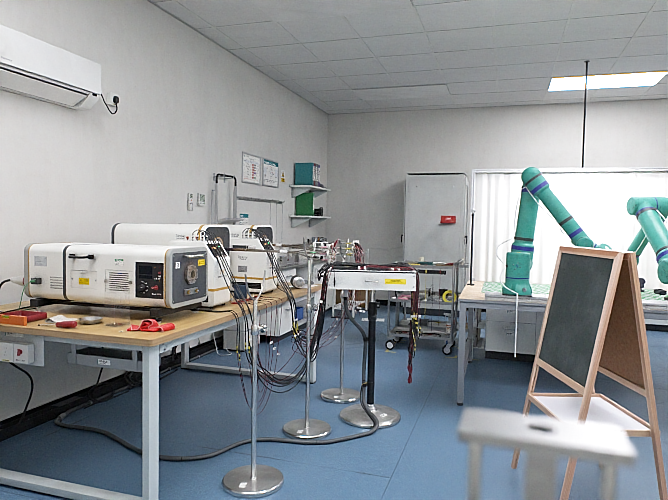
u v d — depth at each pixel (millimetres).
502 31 4763
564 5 4182
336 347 5463
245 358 4955
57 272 2687
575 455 316
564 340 2530
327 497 2470
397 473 2721
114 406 3619
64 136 3480
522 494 2531
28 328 2358
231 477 2588
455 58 5557
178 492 2490
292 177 7198
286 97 6915
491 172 4853
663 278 3363
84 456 2849
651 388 2229
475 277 4959
